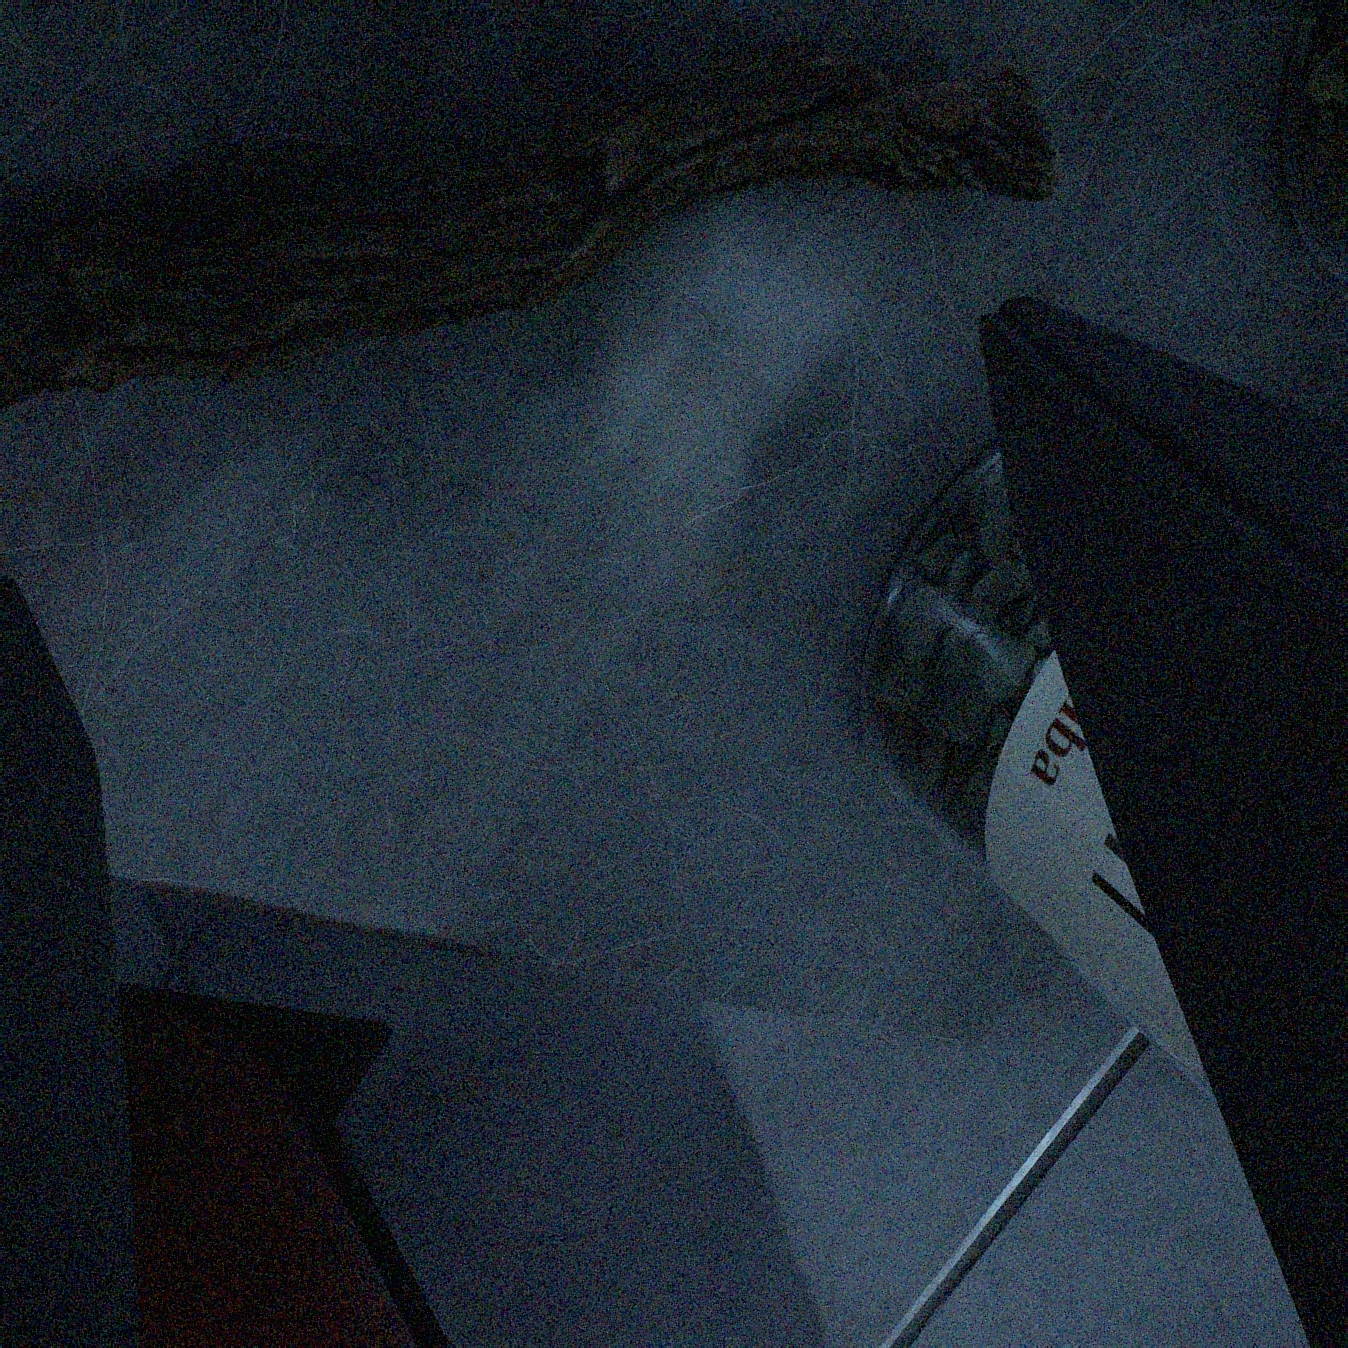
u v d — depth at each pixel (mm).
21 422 181
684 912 285
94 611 197
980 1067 376
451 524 217
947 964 337
